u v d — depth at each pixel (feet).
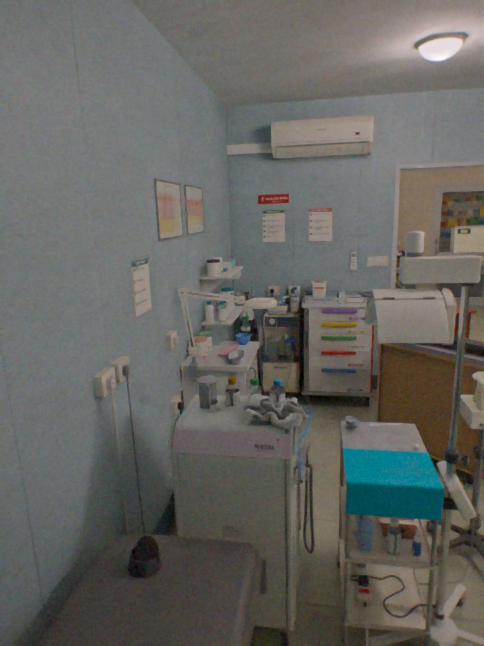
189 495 5.750
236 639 3.886
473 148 12.873
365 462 5.792
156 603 4.206
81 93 5.413
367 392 13.379
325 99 13.197
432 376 9.889
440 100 12.724
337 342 13.170
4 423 4.124
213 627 3.955
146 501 7.561
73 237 5.260
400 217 26.339
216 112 12.462
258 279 14.778
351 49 9.187
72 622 4.045
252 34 8.238
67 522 5.175
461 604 6.738
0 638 4.092
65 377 5.113
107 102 6.076
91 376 5.699
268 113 13.539
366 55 9.578
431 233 26.246
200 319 10.934
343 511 6.560
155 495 7.979
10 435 4.206
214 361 9.343
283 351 14.139
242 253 14.661
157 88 7.940
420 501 5.290
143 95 7.313
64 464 5.105
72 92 5.217
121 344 6.560
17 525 4.313
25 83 4.385
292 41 8.644
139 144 7.163
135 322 7.055
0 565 4.085
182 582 4.443
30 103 4.462
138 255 7.154
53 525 4.901
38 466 4.630
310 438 11.890
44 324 4.715
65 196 5.088
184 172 9.559
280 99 13.076
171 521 8.780
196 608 4.138
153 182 7.780
